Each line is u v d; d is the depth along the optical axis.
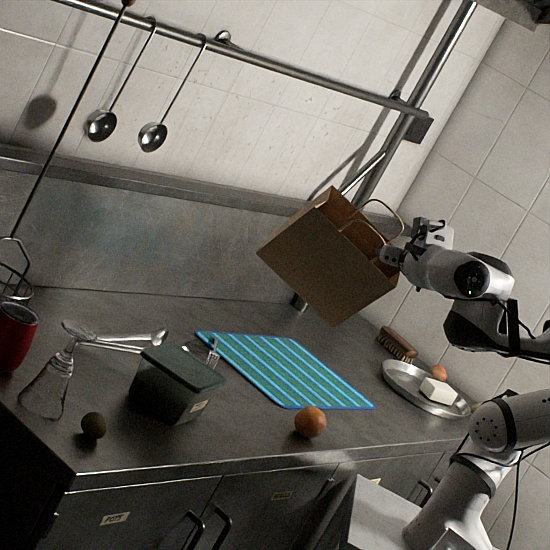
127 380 2.898
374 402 3.569
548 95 3.995
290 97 3.516
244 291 3.781
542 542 3.926
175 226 3.388
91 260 3.223
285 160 3.655
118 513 2.602
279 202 3.604
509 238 4.035
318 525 3.310
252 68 3.337
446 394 3.829
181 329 3.347
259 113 3.457
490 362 4.045
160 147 3.249
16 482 2.490
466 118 4.133
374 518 3.091
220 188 3.420
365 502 3.148
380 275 2.897
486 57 4.109
